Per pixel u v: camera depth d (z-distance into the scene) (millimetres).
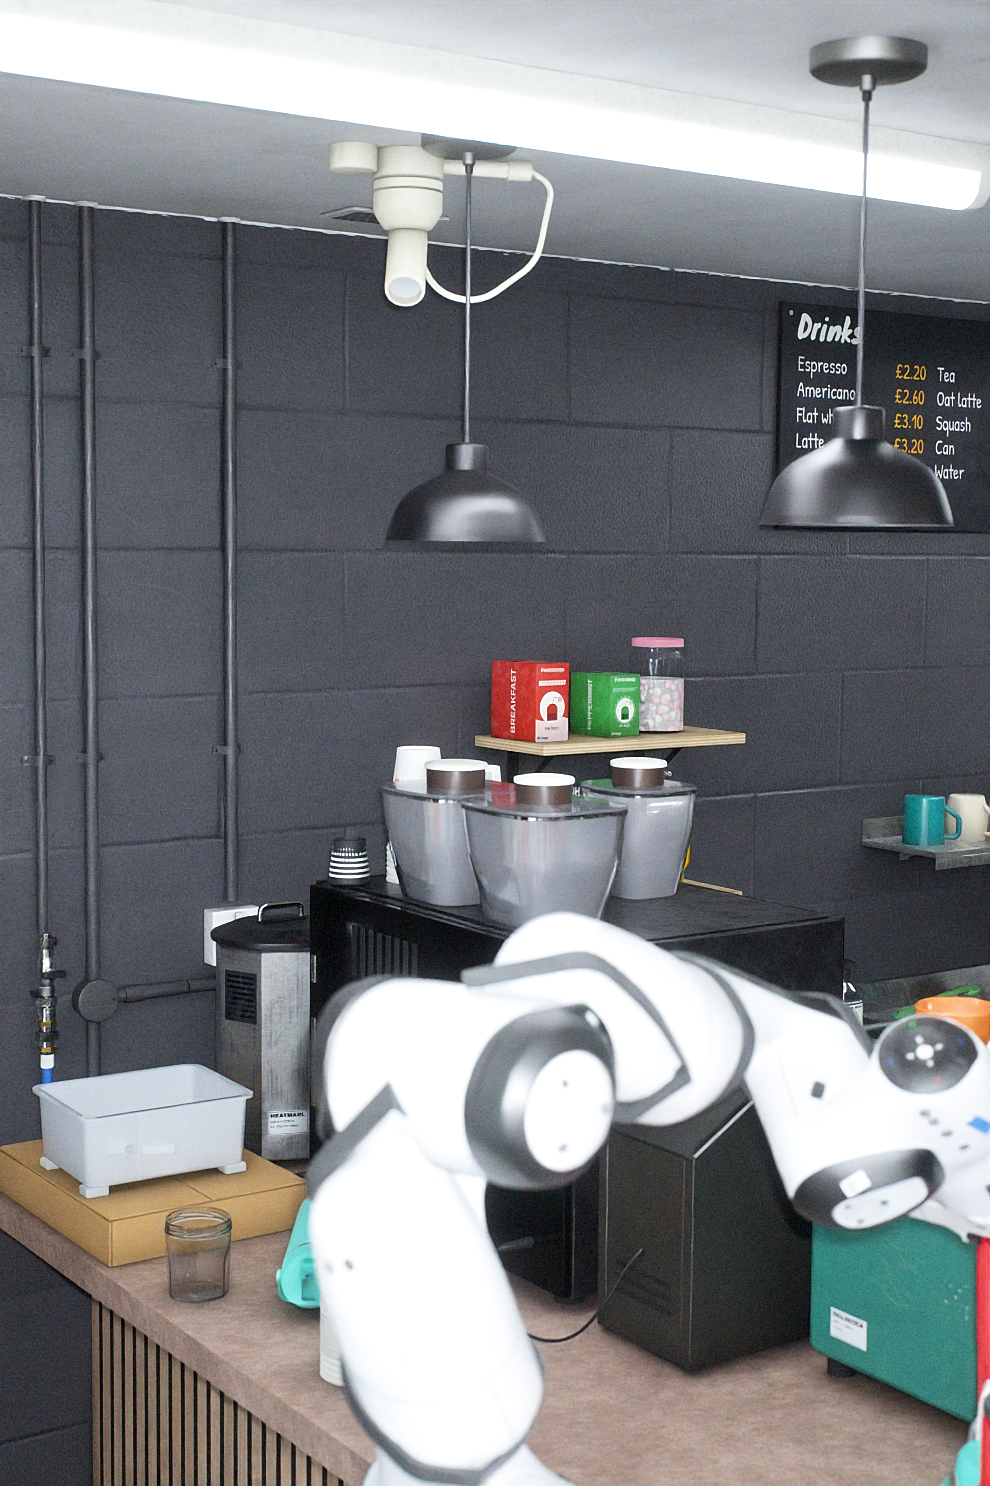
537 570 3567
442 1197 1223
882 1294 2220
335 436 3315
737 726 3862
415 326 3384
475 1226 1245
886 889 4126
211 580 3208
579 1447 2121
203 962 3254
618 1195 2389
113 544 3109
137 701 3153
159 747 3180
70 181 2854
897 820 4123
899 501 2001
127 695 3142
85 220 3021
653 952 1346
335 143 2552
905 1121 1468
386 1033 1256
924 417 4063
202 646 3208
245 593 3244
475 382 3461
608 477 3639
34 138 2549
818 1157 1490
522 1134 1180
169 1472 2981
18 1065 3089
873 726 4068
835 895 4046
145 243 3099
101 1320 3165
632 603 3693
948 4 1875
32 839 3073
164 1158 2880
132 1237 2643
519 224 3197
